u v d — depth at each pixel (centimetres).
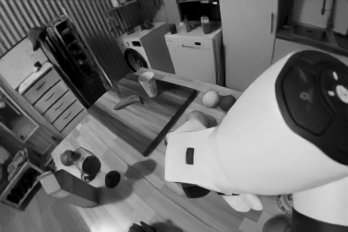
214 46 138.5
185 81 82.5
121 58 249.3
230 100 57.9
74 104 163.6
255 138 7.2
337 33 83.2
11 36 110.2
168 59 231.3
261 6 93.2
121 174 54.5
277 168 6.2
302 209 9.5
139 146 57.7
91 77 188.9
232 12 112.6
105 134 71.1
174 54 174.1
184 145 18.7
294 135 5.2
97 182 54.1
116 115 73.6
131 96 74.7
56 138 199.0
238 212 36.6
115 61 243.9
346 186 6.5
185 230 36.9
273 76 6.7
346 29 78.1
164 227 38.7
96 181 54.5
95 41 203.6
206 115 63.4
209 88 74.0
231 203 24.2
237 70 154.9
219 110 63.4
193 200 42.6
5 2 87.7
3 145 132.7
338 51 70.4
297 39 89.9
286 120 5.5
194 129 25.3
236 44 133.7
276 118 5.9
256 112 7.2
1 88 117.6
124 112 73.5
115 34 218.1
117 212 44.5
